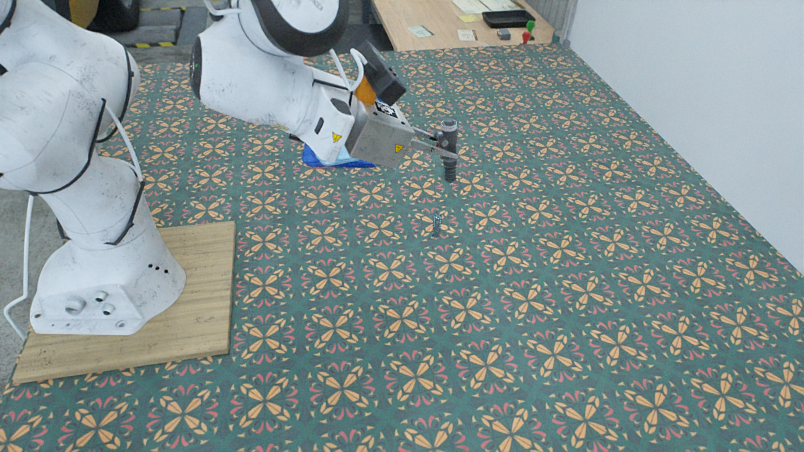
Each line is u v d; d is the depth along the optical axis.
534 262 0.950
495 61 1.567
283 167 1.138
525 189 1.109
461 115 1.327
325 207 1.044
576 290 0.903
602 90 1.452
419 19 2.240
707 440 0.710
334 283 0.897
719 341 0.833
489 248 0.973
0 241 2.224
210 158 1.154
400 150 0.702
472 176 1.137
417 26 2.179
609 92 1.445
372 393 0.746
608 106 1.386
